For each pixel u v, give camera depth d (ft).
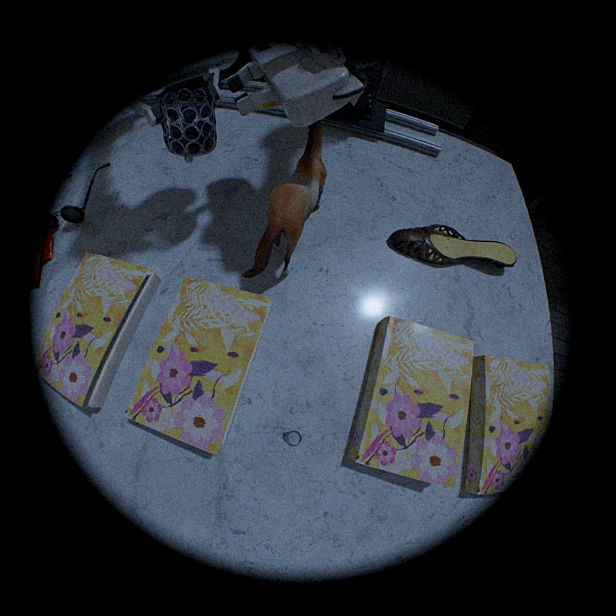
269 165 1.485
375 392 0.982
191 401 0.881
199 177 1.405
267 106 0.795
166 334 0.981
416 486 0.950
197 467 0.907
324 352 1.115
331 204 1.416
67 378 0.846
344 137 1.656
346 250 1.315
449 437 0.904
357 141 1.654
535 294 1.357
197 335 0.975
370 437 0.921
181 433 0.839
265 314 1.009
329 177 1.493
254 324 0.992
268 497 0.895
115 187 1.336
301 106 0.688
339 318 1.178
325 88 0.658
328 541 0.852
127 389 0.977
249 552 0.810
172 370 0.926
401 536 0.871
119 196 1.314
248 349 0.952
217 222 1.302
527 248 1.485
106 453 0.877
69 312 0.956
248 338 0.969
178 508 0.843
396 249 1.350
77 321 0.939
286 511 0.882
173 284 1.159
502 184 1.698
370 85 1.417
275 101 0.782
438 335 1.066
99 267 1.035
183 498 0.860
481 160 1.774
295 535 0.852
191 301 1.030
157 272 1.172
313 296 1.205
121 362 1.012
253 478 0.915
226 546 0.810
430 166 1.645
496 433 0.955
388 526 0.886
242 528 0.844
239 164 1.467
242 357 0.940
